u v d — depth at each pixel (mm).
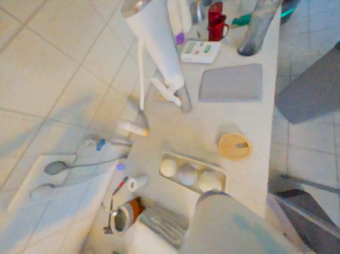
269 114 304
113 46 358
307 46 1091
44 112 244
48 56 232
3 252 231
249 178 274
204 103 405
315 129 854
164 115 469
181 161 361
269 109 309
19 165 226
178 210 316
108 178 453
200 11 555
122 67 405
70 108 286
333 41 1011
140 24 129
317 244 539
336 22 1056
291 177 748
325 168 763
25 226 253
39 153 250
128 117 486
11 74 196
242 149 288
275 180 848
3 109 196
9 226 231
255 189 262
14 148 216
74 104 292
